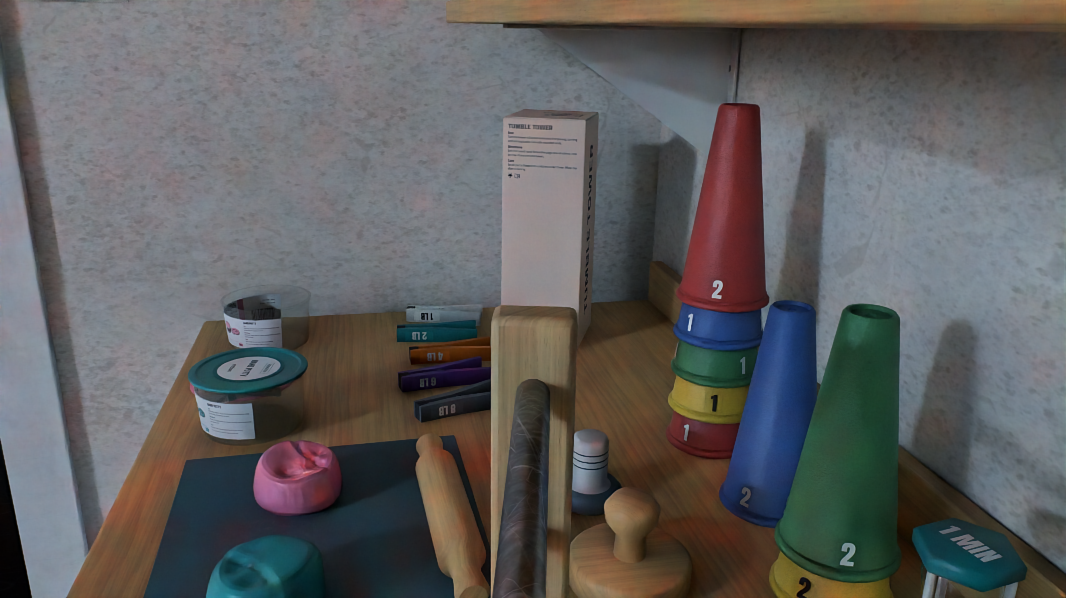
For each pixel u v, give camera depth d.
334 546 0.546
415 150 0.987
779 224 0.752
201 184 0.952
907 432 0.585
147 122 0.921
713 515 0.592
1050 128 0.452
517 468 0.250
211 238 0.972
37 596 1.050
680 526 0.578
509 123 0.835
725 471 0.651
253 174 0.959
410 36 0.947
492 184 1.017
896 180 0.585
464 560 0.496
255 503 0.593
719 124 0.616
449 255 1.034
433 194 1.007
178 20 0.896
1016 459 0.487
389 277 1.028
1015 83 0.475
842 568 0.473
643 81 0.810
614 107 1.018
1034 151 0.464
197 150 0.940
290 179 0.969
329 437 0.694
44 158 0.911
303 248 0.996
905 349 0.583
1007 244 0.486
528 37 0.973
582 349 0.892
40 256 0.941
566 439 0.320
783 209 0.744
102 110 0.908
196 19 0.899
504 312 0.311
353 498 0.602
